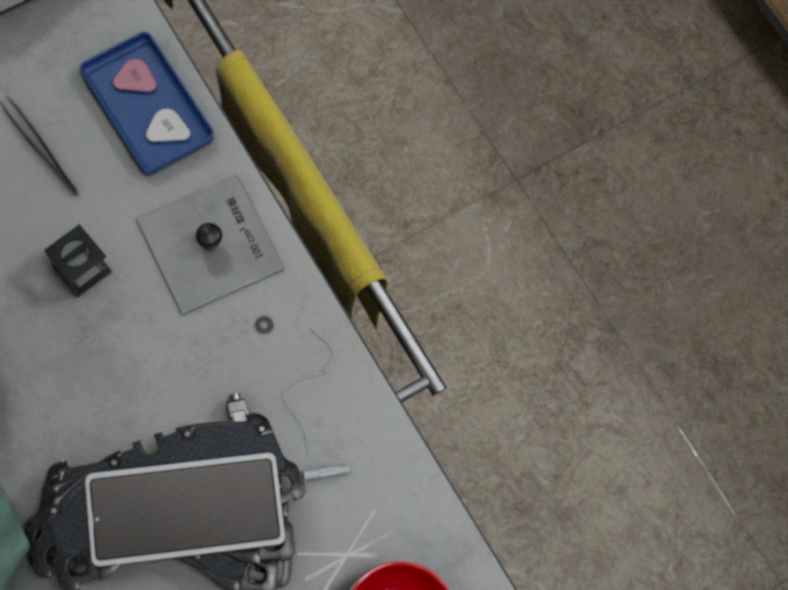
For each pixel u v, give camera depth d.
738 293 1.951
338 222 1.087
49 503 0.904
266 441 0.938
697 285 1.946
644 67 2.060
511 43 2.044
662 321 1.920
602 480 1.829
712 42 2.093
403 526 0.978
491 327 1.884
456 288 1.897
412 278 1.893
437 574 0.969
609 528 1.807
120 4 1.093
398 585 0.955
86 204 1.031
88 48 1.076
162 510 0.909
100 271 1.011
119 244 1.023
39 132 1.046
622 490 1.828
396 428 1.002
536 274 1.919
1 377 0.977
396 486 0.987
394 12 2.036
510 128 1.994
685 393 1.887
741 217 1.994
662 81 2.056
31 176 1.033
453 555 0.975
